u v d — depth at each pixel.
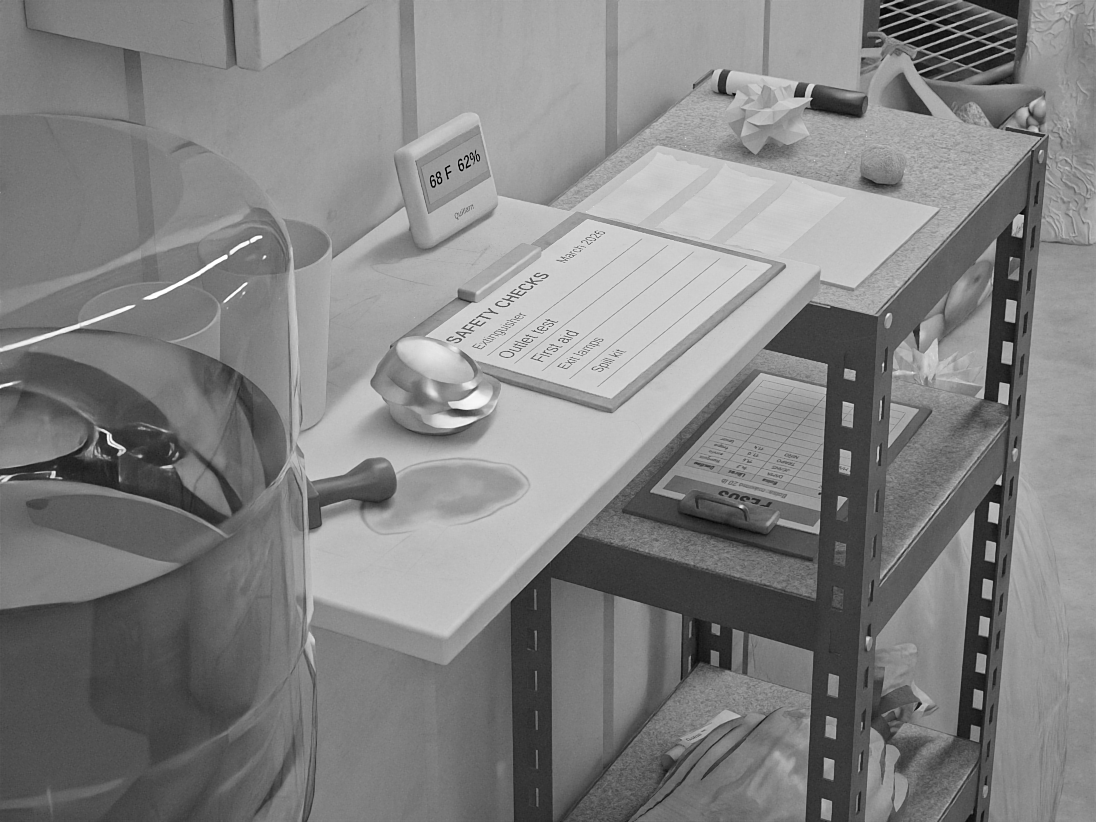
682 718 2.473
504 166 2.038
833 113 2.196
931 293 1.985
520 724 2.212
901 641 2.495
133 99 1.607
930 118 2.186
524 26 2.016
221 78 1.675
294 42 1.451
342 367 1.702
